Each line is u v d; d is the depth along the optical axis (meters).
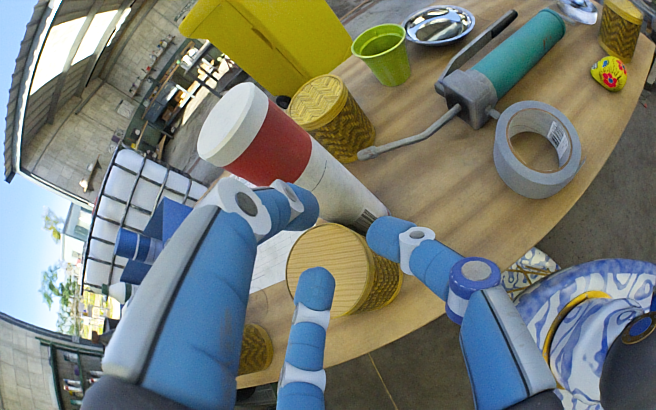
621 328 0.063
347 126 0.295
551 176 0.163
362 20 2.177
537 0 0.247
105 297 1.106
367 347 0.244
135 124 4.074
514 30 0.269
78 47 1.492
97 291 1.021
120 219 1.174
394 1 2.045
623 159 0.540
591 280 0.175
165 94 4.247
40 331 0.757
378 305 0.224
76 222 6.546
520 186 0.199
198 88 4.960
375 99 0.380
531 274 0.594
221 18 1.132
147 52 3.721
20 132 0.906
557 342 0.161
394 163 0.319
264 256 0.384
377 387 0.918
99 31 1.971
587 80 0.174
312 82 0.307
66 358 0.883
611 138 0.143
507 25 0.252
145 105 4.210
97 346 1.429
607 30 0.112
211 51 4.570
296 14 1.358
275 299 0.341
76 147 2.353
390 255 0.101
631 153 0.499
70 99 2.380
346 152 0.335
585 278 0.184
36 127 1.438
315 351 0.087
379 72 0.341
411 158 0.307
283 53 1.385
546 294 0.220
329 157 0.173
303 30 1.441
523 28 0.207
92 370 1.140
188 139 3.671
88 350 1.119
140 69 3.913
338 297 0.178
